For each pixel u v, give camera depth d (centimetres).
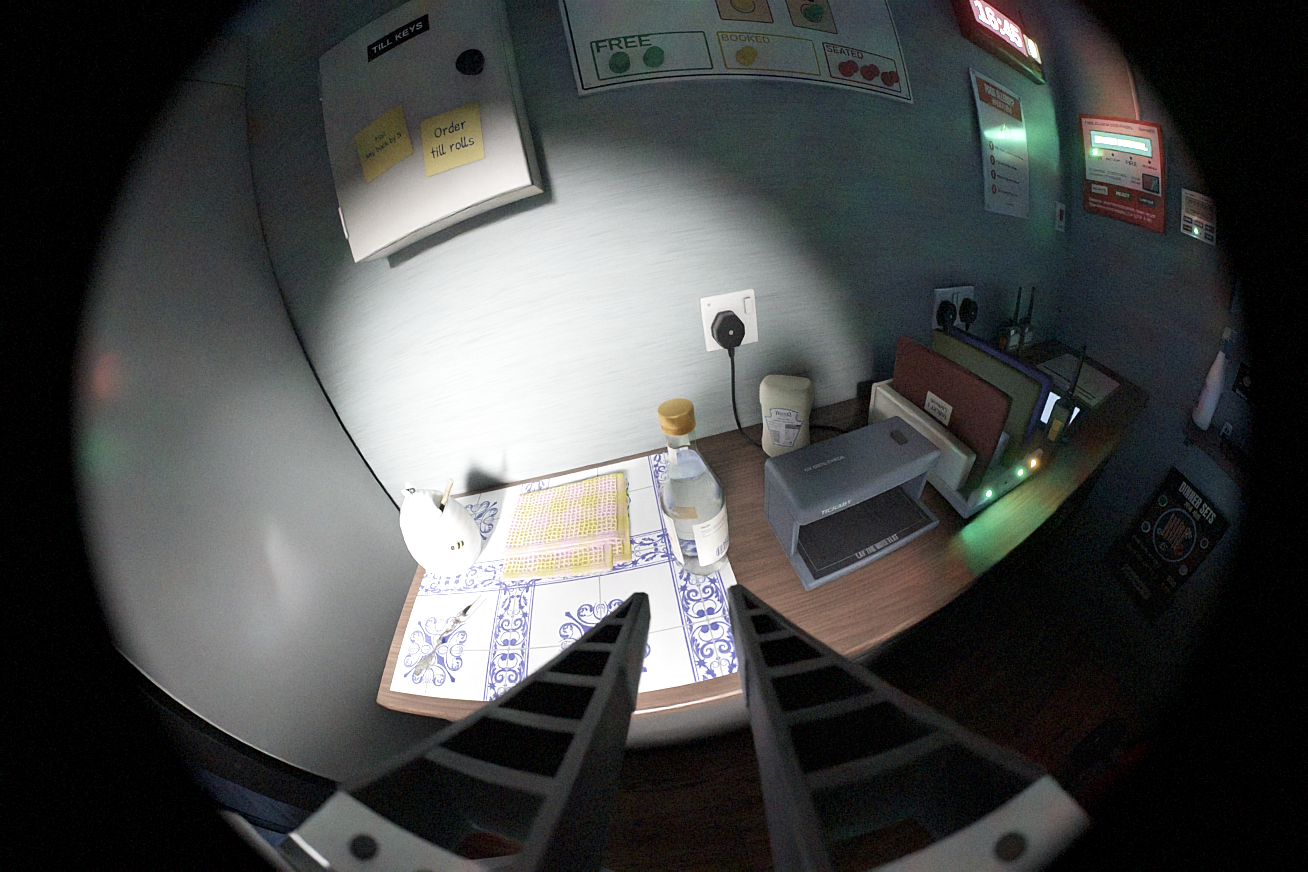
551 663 6.6
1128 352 36.5
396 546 54.5
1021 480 32.4
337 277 35.8
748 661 6.4
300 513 33.2
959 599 38.7
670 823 51.4
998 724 43.2
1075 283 51.0
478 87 23.1
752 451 54.8
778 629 7.8
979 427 30.8
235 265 21.8
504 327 46.1
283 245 29.6
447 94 22.5
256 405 27.7
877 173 40.4
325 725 20.2
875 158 39.0
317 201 28.6
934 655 73.7
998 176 38.5
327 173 27.0
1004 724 41.9
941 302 52.7
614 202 40.0
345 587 37.7
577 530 44.9
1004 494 33.2
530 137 32.4
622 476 53.1
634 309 48.1
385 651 40.1
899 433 34.7
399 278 38.9
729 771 63.6
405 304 41.1
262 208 24.6
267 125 16.9
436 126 24.3
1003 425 27.3
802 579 32.7
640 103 33.1
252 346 27.1
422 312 42.3
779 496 35.2
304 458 36.6
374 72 17.5
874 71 28.3
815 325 53.3
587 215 40.3
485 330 45.8
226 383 22.1
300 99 17.7
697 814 53.1
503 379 50.1
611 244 42.9
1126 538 36.3
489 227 38.6
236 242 21.0
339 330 39.9
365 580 42.9
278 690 16.4
